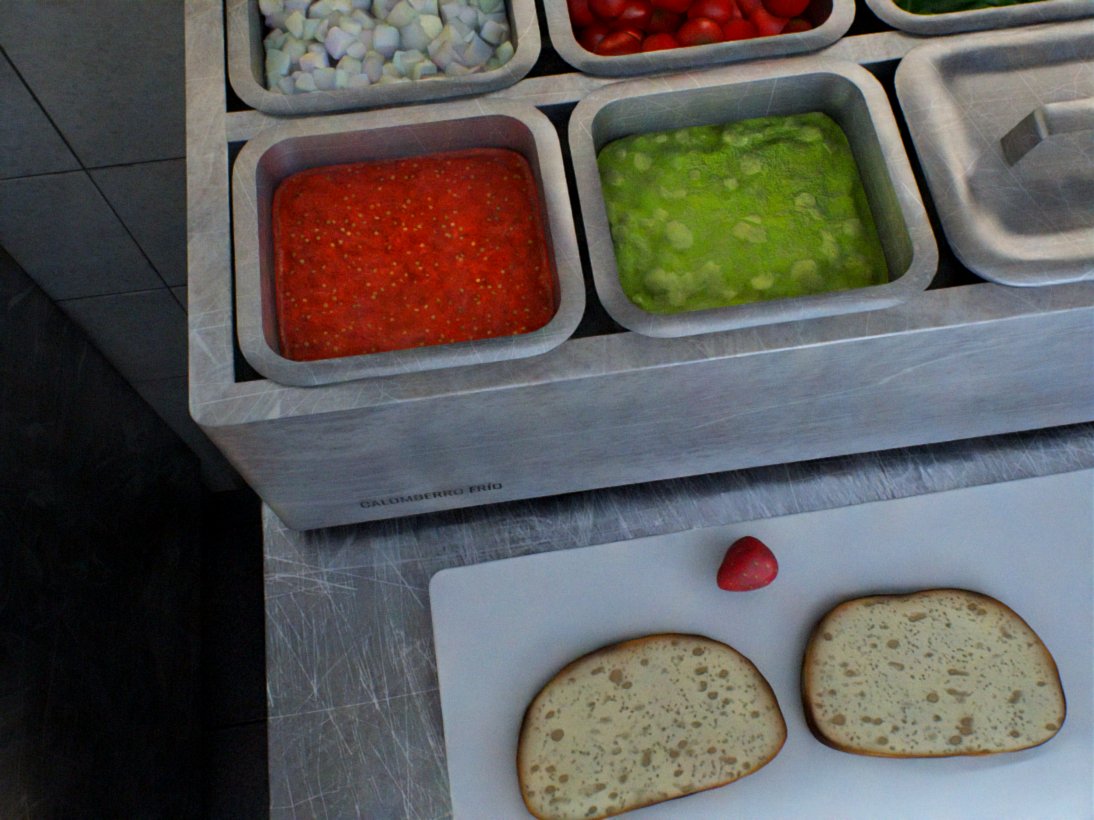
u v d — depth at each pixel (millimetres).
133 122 851
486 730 614
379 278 551
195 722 1318
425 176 575
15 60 775
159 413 1344
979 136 552
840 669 611
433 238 560
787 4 582
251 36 589
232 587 1564
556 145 553
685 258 559
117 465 1173
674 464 640
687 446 613
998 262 518
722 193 574
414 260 553
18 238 970
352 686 640
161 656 1230
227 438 509
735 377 529
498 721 616
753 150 585
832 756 607
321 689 640
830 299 513
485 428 544
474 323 537
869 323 511
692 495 687
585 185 543
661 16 620
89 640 1038
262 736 1478
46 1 730
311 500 606
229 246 534
